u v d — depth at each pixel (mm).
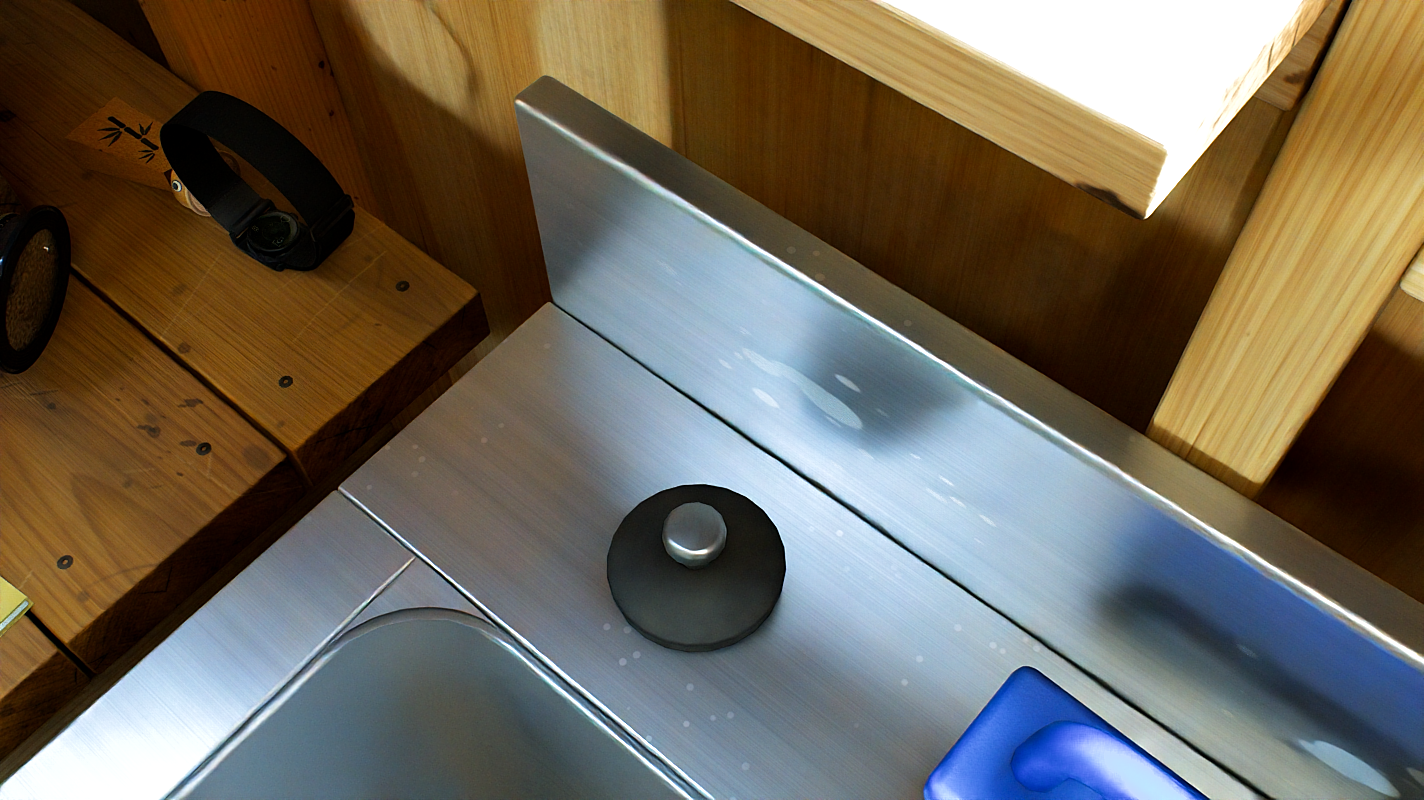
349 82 852
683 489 511
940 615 492
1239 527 376
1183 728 459
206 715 474
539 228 538
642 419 543
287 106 840
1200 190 441
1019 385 405
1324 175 299
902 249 574
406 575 505
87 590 591
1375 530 494
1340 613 362
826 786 456
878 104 520
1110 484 391
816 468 515
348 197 649
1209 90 220
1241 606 388
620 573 490
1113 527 405
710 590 485
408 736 574
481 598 498
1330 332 329
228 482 622
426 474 530
